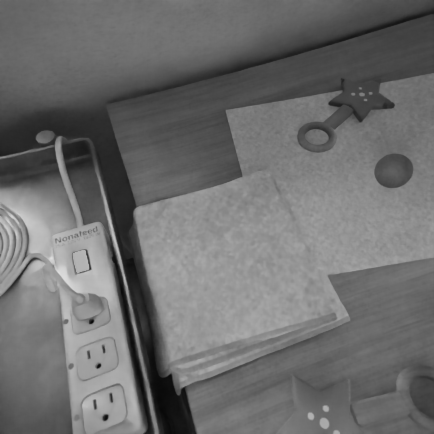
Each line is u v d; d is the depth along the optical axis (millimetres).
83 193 473
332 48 610
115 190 749
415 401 355
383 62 589
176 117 544
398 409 343
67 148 481
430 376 357
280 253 418
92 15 481
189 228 441
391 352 375
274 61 600
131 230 486
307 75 581
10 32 469
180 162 502
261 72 588
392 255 422
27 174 489
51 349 379
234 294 399
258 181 468
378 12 627
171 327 383
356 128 519
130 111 552
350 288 408
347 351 376
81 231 406
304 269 407
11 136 580
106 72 545
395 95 548
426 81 559
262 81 578
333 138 497
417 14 659
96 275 380
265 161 495
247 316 387
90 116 594
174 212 453
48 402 356
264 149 505
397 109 534
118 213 812
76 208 439
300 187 472
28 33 476
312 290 398
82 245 398
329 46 613
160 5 498
